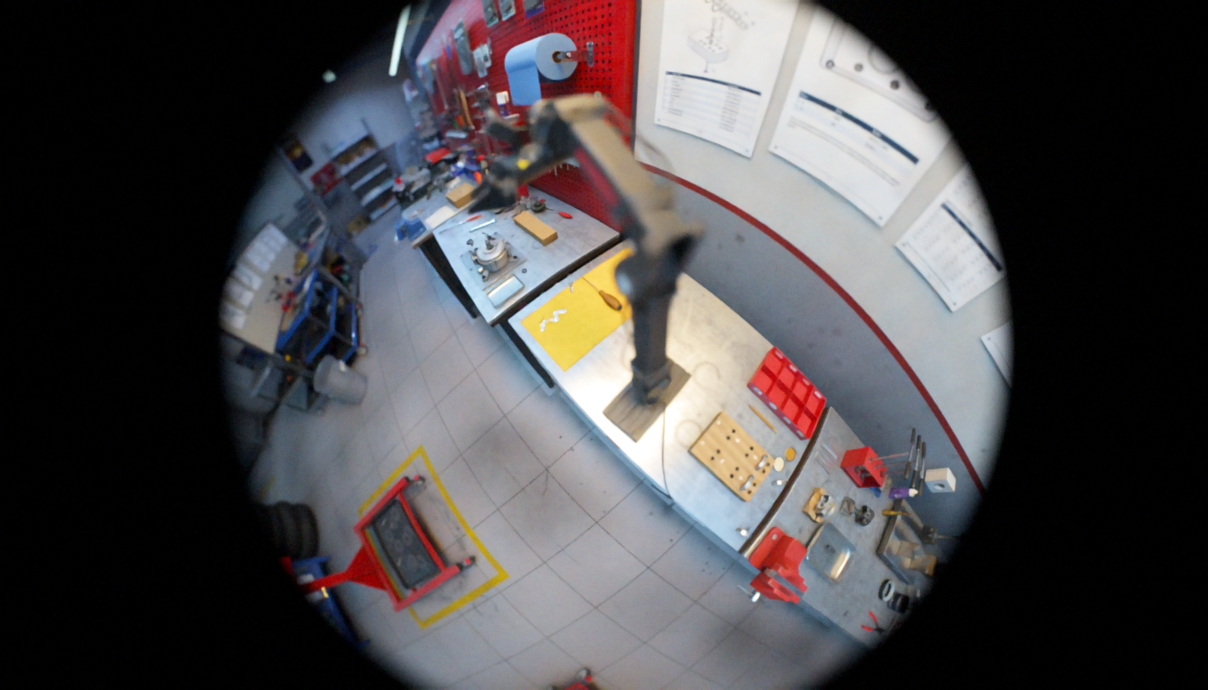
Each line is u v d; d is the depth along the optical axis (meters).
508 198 0.273
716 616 0.834
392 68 0.751
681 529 1.158
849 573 0.334
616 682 0.592
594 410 0.634
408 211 1.190
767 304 0.650
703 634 0.771
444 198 1.197
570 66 0.387
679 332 0.740
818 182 0.310
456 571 0.807
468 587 0.892
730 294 0.752
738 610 0.836
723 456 0.539
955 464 0.213
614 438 0.601
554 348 0.712
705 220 0.629
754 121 0.313
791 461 0.550
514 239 0.917
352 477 1.103
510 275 0.800
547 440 1.409
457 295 1.515
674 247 0.299
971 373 0.162
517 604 0.880
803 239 0.429
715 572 1.001
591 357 0.701
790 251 0.480
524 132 0.821
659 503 1.241
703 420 0.620
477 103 0.800
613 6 0.206
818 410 0.596
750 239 0.556
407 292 1.979
